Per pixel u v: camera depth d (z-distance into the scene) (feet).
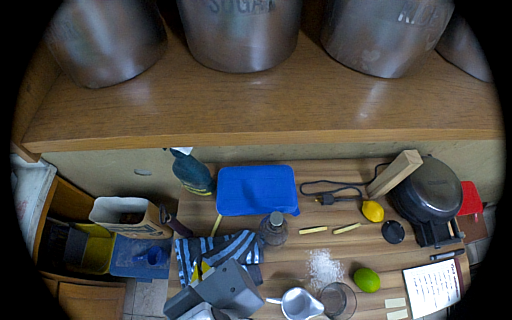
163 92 0.616
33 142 0.537
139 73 0.653
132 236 3.101
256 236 1.891
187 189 2.182
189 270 1.769
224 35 0.541
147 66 0.661
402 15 0.467
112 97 0.614
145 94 0.614
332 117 0.556
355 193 2.200
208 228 2.043
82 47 0.507
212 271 1.002
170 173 2.656
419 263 1.817
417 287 1.688
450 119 0.551
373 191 2.067
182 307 0.677
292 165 2.382
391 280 1.761
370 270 1.688
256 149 2.233
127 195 3.284
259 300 0.864
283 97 0.596
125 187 3.014
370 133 0.549
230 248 1.567
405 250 1.887
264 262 1.883
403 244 1.917
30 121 0.579
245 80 0.635
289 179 2.057
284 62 0.677
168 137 0.544
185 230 1.811
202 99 0.597
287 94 0.602
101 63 0.563
